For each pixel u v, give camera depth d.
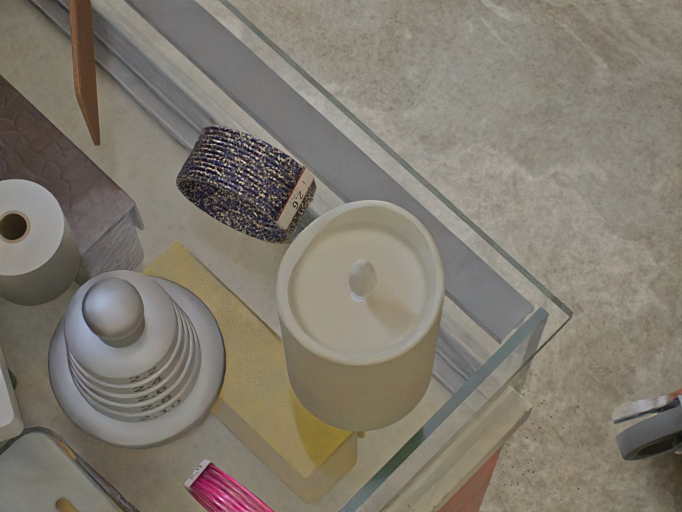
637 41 2.072
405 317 0.852
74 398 0.964
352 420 0.942
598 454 1.937
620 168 2.028
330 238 0.862
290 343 0.863
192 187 0.987
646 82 2.057
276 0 2.088
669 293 1.987
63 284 0.982
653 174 2.026
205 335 0.974
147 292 0.908
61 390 0.966
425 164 2.031
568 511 1.919
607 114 2.046
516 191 2.021
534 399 1.954
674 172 2.026
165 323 0.903
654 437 1.832
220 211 0.999
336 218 0.855
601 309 1.982
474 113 2.048
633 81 2.058
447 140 2.038
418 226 0.843
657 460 1.934
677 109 2.048
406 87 2.057
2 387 0.944
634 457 1.895
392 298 0.856
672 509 1.920
